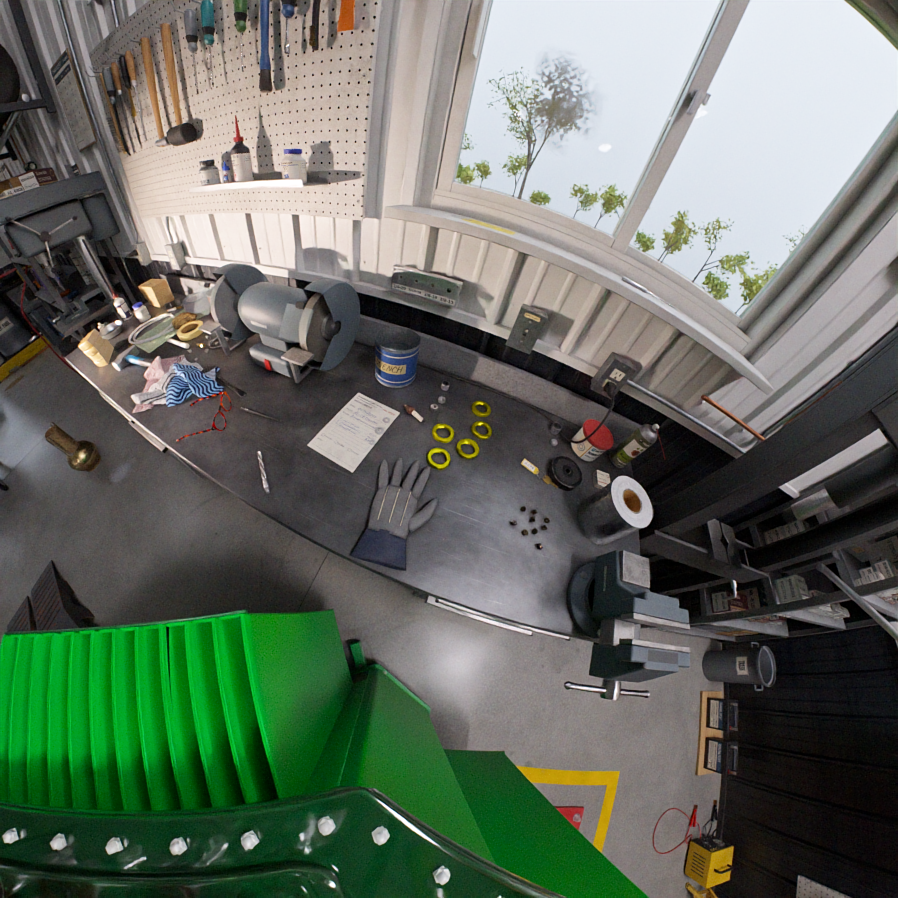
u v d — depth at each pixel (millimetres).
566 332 634
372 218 557
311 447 588
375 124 372
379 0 159
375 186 489
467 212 498
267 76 257
